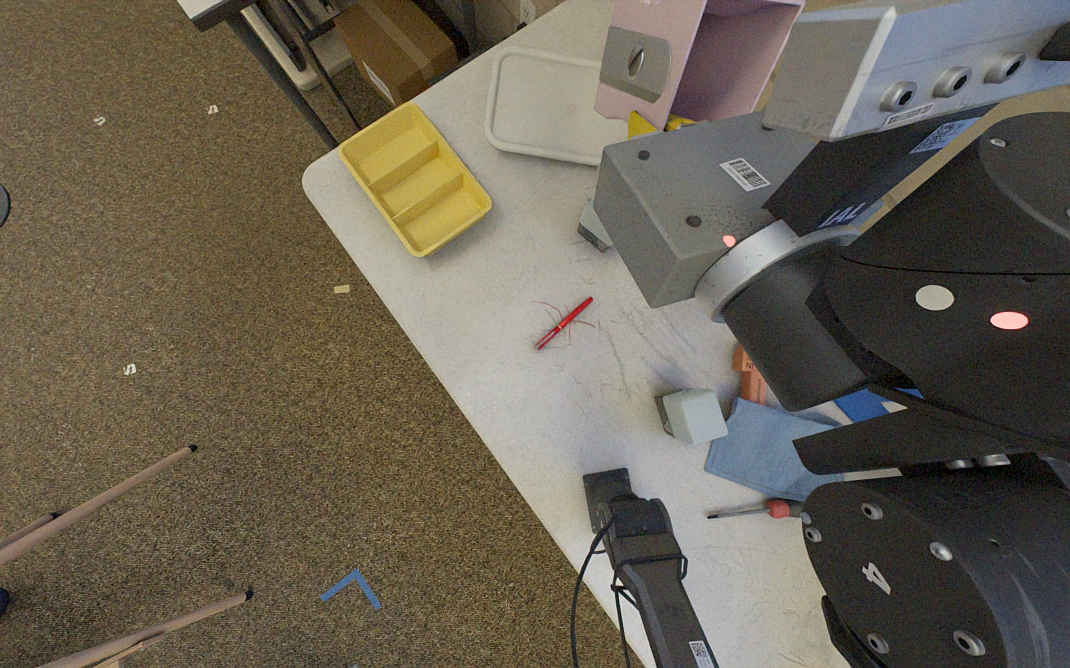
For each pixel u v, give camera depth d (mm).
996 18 74
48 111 1442
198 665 1185
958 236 79
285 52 1357
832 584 120
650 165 171
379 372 1321
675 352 599
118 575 1218
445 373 589
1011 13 74
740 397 590
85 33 1491
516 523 1257
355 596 1219
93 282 1352
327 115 1456
